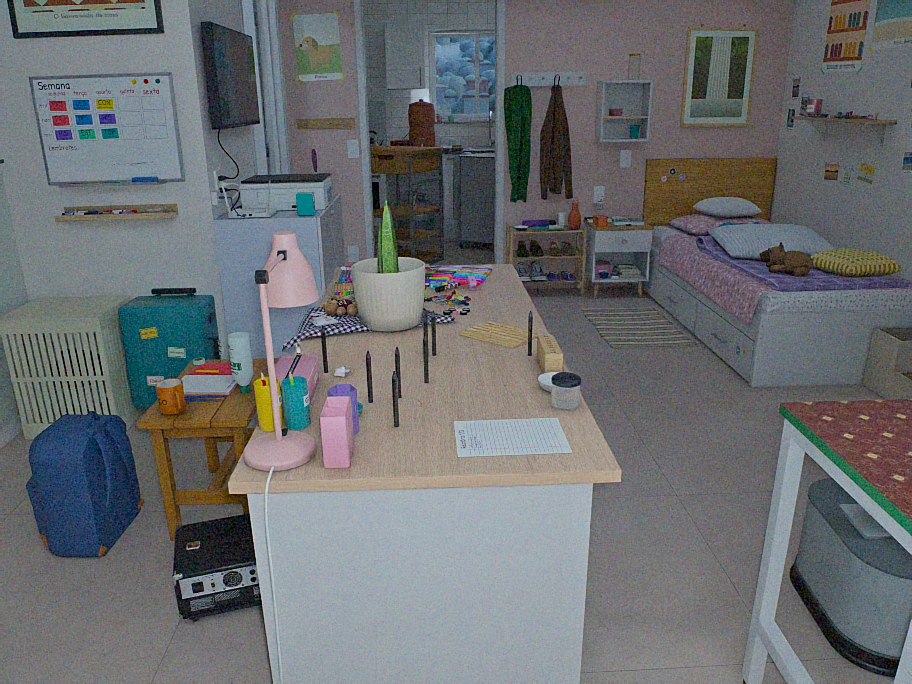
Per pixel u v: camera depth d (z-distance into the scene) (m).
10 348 2.885
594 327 4.340
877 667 1.681
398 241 5.812
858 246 4.045
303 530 1.255
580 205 5.049
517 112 4.685
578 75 4.739
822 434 1.310
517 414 1.422
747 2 4.636
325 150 4.857
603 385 3.464
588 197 5.032
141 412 3.213
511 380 1.594
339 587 1.299
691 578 2.059
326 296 2.302
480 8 6.884
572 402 1.474
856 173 4.039
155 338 2.977
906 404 1.429
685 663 1.745
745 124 4.882
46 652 1.800
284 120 4.657
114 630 1.880
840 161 4.196
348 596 1.306
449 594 1.313
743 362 3.481
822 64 4.347
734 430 2.973
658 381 3.502
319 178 3.263
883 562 1.643
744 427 2.999
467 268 2.590
